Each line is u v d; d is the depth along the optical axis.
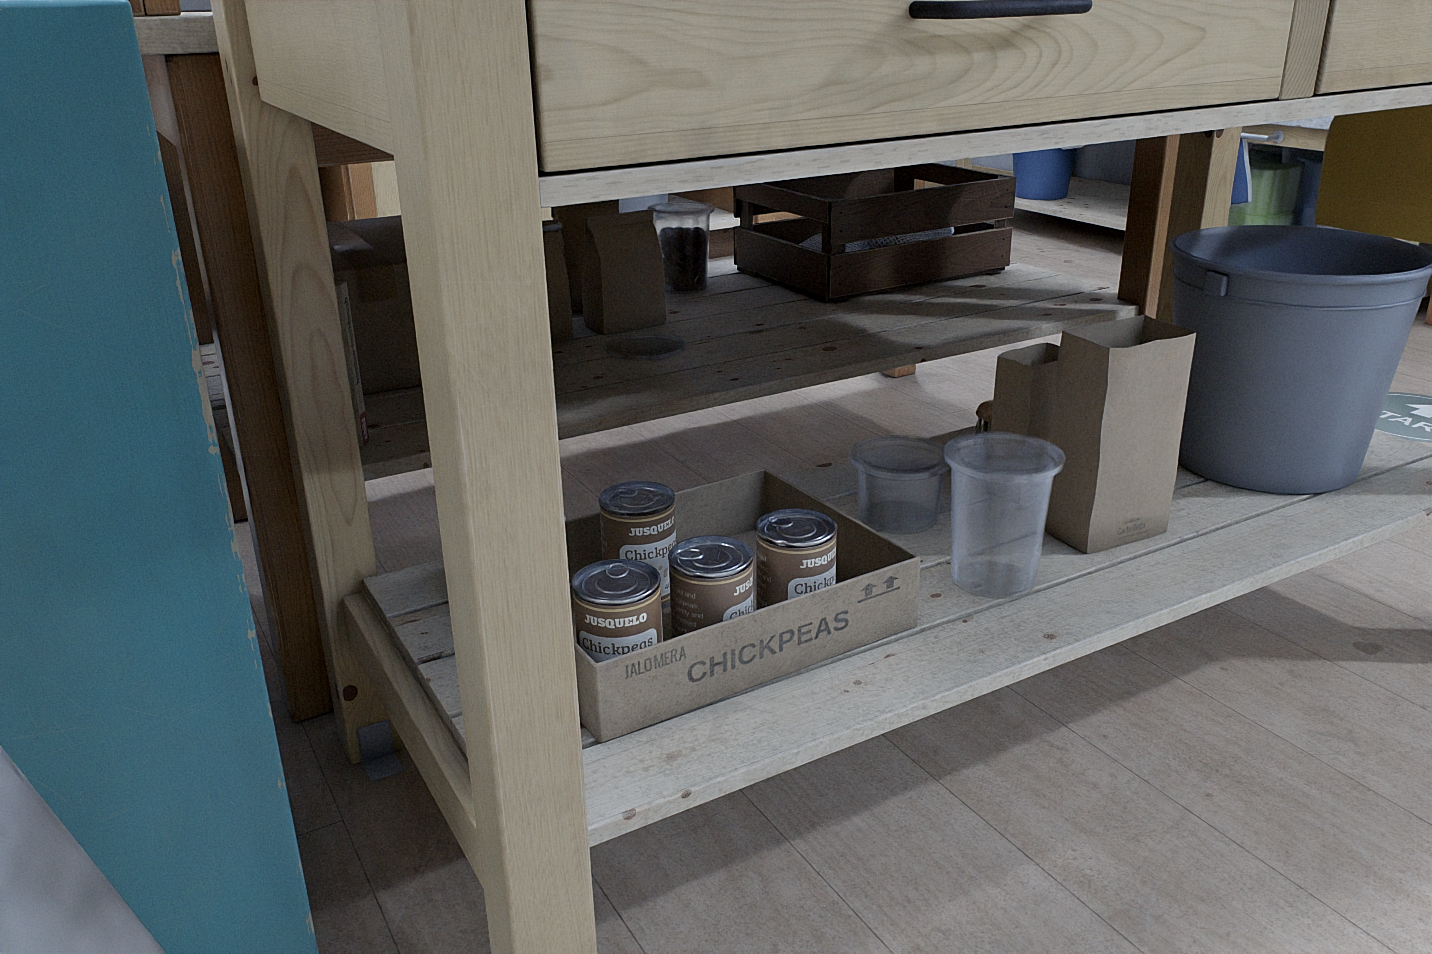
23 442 0.694
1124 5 0.775
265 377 1.232
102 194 0.672
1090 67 0.778
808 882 1.126
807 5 0.658
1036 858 1.151
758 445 2.171
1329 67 0.899
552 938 0.792
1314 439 1.343
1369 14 0.901
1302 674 1.440
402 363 1.560
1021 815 1.209
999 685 1.049
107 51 0.651
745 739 0.959
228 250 1.173
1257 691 1.408
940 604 1.158
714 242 3.590
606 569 0.999
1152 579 1.197
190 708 0.799
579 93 0.609
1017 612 1.141
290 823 0.868
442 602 1.184
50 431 0.699
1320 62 0.897
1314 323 1.277
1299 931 1.059
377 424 1.452
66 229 0.669
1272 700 1.390
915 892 1.111
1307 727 1.340
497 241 0.611
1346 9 0.886
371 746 1.307
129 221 0.683
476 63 0.576
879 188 2.267
